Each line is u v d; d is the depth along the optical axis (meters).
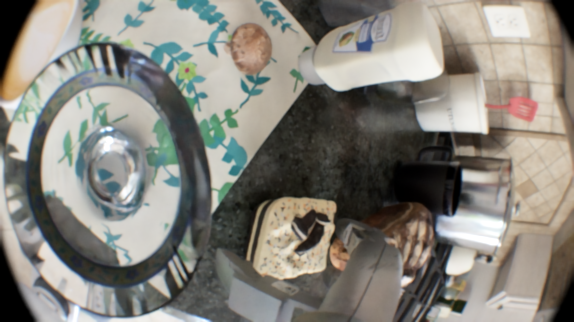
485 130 0.296
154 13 0.132
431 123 0.389
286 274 0.186
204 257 0.181
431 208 0.293
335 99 0.263
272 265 0.174
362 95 0.294
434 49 0.118
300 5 0.224
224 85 0.183
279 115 0.218
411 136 0.393
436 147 0.342
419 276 0.559
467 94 0.295
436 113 0.364
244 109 0.196
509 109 0.298
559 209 0.264
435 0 0.282
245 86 0.195
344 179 0.280
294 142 0.232
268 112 0.211
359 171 0.297
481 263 1.078
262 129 0.209
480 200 0.327
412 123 0.395
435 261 0.531
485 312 0.759
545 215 0.361
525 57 0.193
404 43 0.119
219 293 0.189
